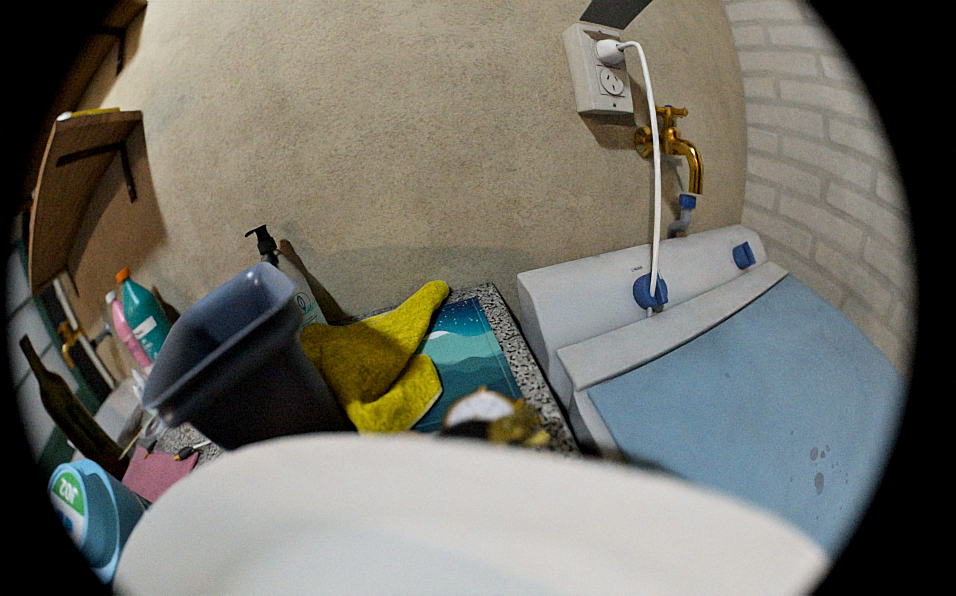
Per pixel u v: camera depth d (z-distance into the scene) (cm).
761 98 17.9
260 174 25.5
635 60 22.6
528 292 27.4
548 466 5.4
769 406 10.2
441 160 29.5
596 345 23.4
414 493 7.9
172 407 6.7
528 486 6.1
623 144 30.2
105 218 15.9
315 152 26.0
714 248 27.0
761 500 5.3
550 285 27.0
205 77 14.7
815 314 12.5
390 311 35.9
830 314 10.4
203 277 30.2
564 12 18.9
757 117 22.1
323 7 15.1
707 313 21.9
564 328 25.4
